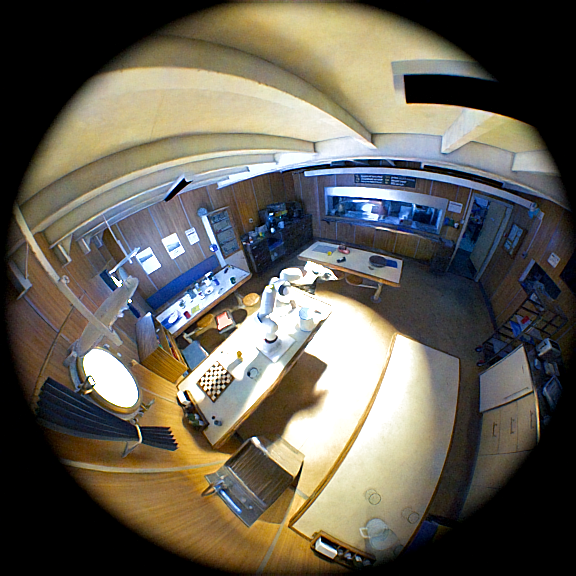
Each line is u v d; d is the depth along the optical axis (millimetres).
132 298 1576
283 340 1426
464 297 2137
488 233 1894
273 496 424
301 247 4730
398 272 1976
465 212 1896
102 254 1163
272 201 3884
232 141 677
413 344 1141
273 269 3930
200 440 717
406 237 3174
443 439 498
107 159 266
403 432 649
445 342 1646
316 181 3794
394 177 2540
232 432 832
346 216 3962
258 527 244
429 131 551
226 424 872
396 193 2751
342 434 1184
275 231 3614
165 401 782
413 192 2476
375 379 1582
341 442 1119
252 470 551
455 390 711
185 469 385
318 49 131
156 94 152
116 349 658
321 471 915
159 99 176
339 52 135
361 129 707
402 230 3031
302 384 1715
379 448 619
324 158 1265
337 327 2308
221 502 313
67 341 277
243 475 523
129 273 1810
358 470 543
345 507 368
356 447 664
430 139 621
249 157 1335
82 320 451
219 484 424
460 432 742
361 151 1024
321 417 1370
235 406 988
